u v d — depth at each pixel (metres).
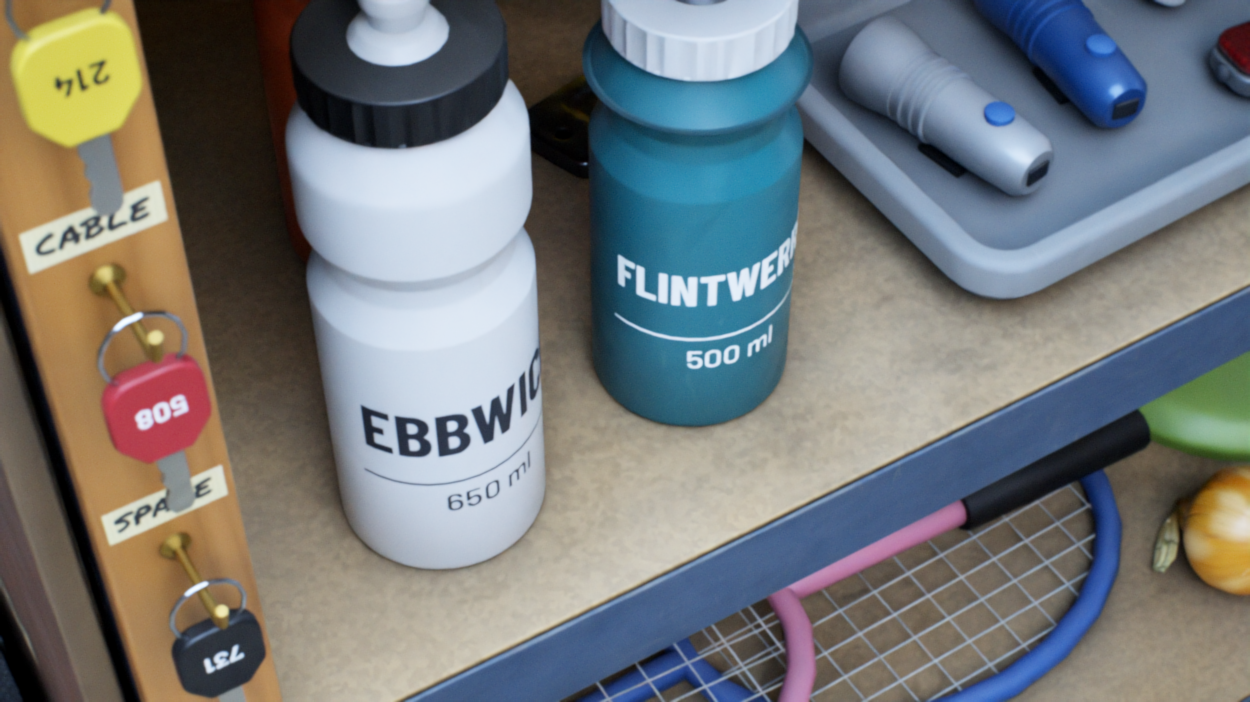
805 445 0.771
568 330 0.810
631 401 0.774
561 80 0.909
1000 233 0.840
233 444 0.772
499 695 0.725
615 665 0.753
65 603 0.580
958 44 0.919
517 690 0.729
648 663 1.140
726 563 0.748
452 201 0.607
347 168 0.604
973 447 0.788
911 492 0.785
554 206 0.856
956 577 1.201
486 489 0.705
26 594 0.670
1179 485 1.246
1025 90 0.899
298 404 0.785
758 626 1.179
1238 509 1.148
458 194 0.607
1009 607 1.187
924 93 0.846
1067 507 1.235
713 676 1.133
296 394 0.788
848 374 0.795
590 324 0.812
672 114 0.669
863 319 0.814
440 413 0.670
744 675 1.157
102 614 0.629
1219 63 0.889
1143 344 0.808
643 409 0.773
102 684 0.612
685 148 0.681
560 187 0.864
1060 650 1.148
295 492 0.757
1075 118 0.887
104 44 0.412
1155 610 1.185
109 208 0.442
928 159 0.869
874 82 0.858
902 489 0.780
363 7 0.588
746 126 0.670
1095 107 0.854
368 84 0.588
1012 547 1.202
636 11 0.657
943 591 1.195
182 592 0.574
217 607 0.528
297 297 0.822
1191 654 1.164
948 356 0.801
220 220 0.851
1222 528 1.149
